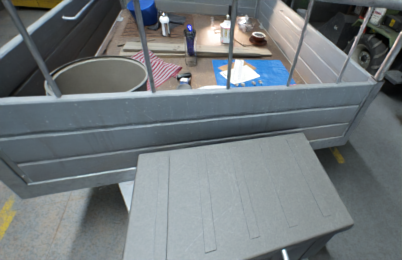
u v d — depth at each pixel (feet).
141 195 1.610
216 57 4.754
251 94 2.268
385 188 4.929
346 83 2.706
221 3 6.734
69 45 3.145
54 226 3.319
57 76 2.343
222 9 6.860
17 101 1.606
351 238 3.937
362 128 6.492
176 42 4.984
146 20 5.252
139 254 1.335
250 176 1.891
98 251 3.175
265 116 2.566
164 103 2.005
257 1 7.037
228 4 6.818
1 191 3.565
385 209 4.514
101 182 2.406
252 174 1.910
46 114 1.725
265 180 1.886
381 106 7.647
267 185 1.851
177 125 2.230
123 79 2.930
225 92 2.147
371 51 7.676
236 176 1.857
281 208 1.715
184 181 1.752
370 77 2.881
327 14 14.788
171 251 1.375
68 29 3.146
